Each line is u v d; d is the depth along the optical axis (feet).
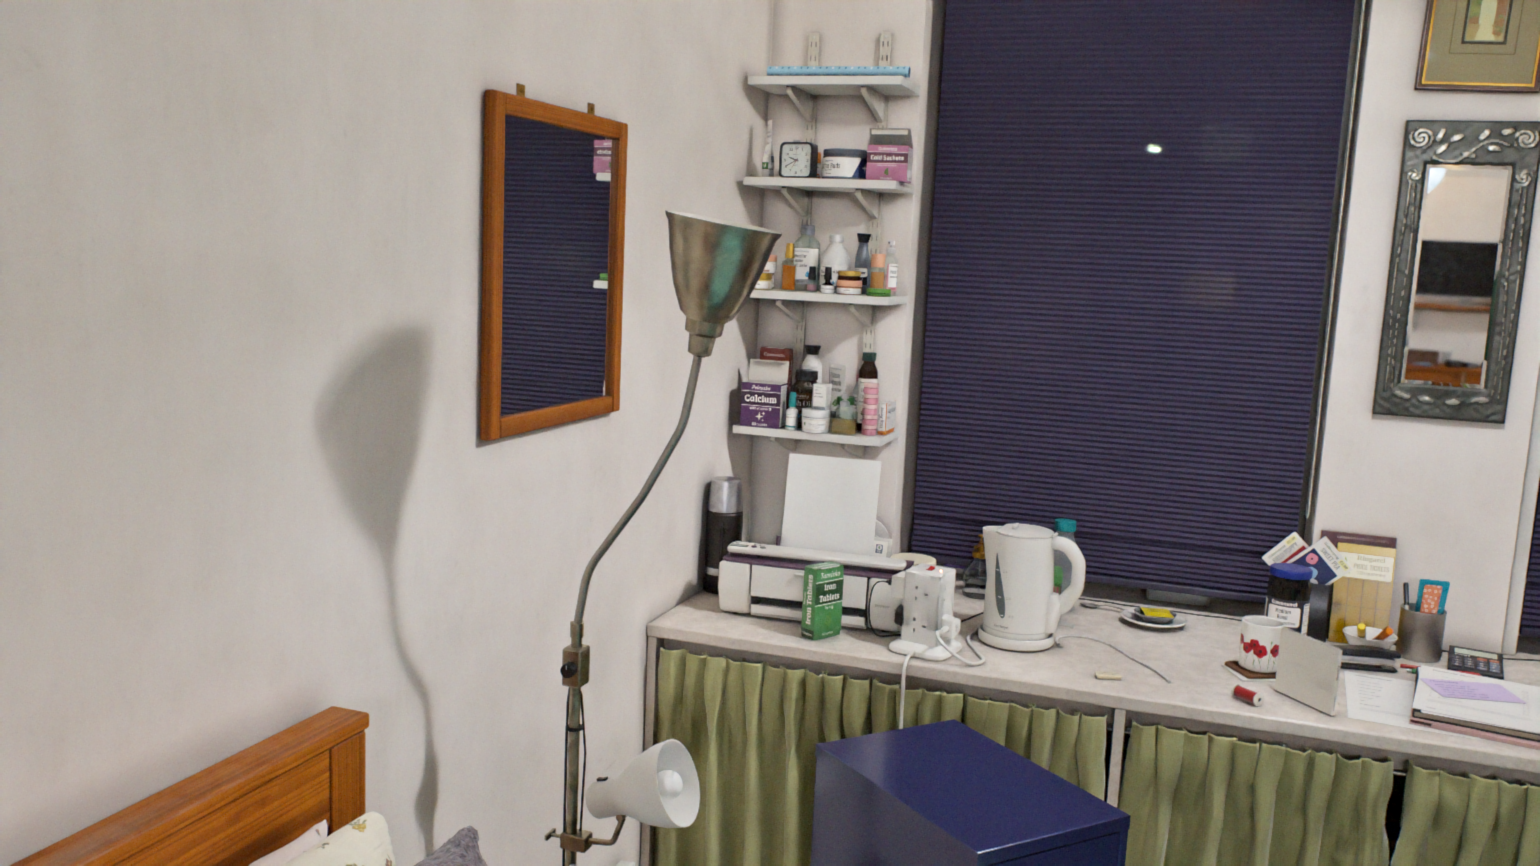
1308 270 9.005
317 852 4.371
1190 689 7.812
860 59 9.754
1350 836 7.376
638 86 7.800
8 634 3.937
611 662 8.194
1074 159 9.432
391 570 5.818
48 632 4.077
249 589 4.940
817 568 8.394
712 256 5.509
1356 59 8.771
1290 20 8.842
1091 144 9.390
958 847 4.765
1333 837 7.448
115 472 4.272
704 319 5.680
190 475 4.594
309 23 4.970
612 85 7.469
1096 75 9.319
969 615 9.216
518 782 7.154
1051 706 7.960
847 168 9.258
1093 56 9.308
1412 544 8.889
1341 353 8.890
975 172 9.692
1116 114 9.304
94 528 4.211
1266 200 9.034
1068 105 9.405
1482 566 8.760
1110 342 9.512
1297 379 9.115
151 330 4.363
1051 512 9.818
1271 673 8.098
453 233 6.045
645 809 5.989
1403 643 8.664
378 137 5.441
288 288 4.994
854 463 9.230
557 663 7.475
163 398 4.441
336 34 5.126
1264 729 7.411
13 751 3.993
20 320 3.877
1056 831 4.875
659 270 8.348
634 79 7.738
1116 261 9.430
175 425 4.505
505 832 7.064
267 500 4.991
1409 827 7.195
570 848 6.322
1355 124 8.902
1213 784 7.505
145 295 4.325
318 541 5.308
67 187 3.992
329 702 5.476
